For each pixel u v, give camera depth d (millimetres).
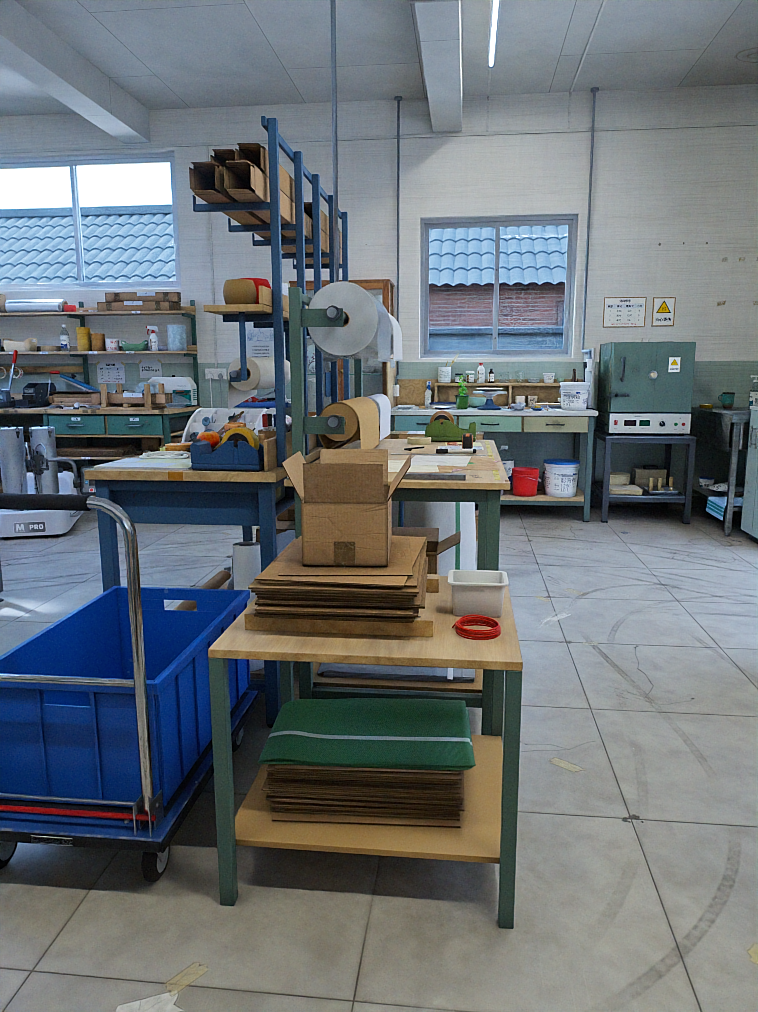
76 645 1967
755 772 2015
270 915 1490
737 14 4229
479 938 1429
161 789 1551
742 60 4860
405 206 5677
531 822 1795
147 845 1488
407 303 5807
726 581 3828
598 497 5909
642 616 3288
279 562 1582
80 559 4303
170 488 2172
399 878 1598
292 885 1577
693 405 5705
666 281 5565
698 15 4240
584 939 1426
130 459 2371
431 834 1534
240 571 2244
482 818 1588
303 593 1444
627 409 5220
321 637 1477
